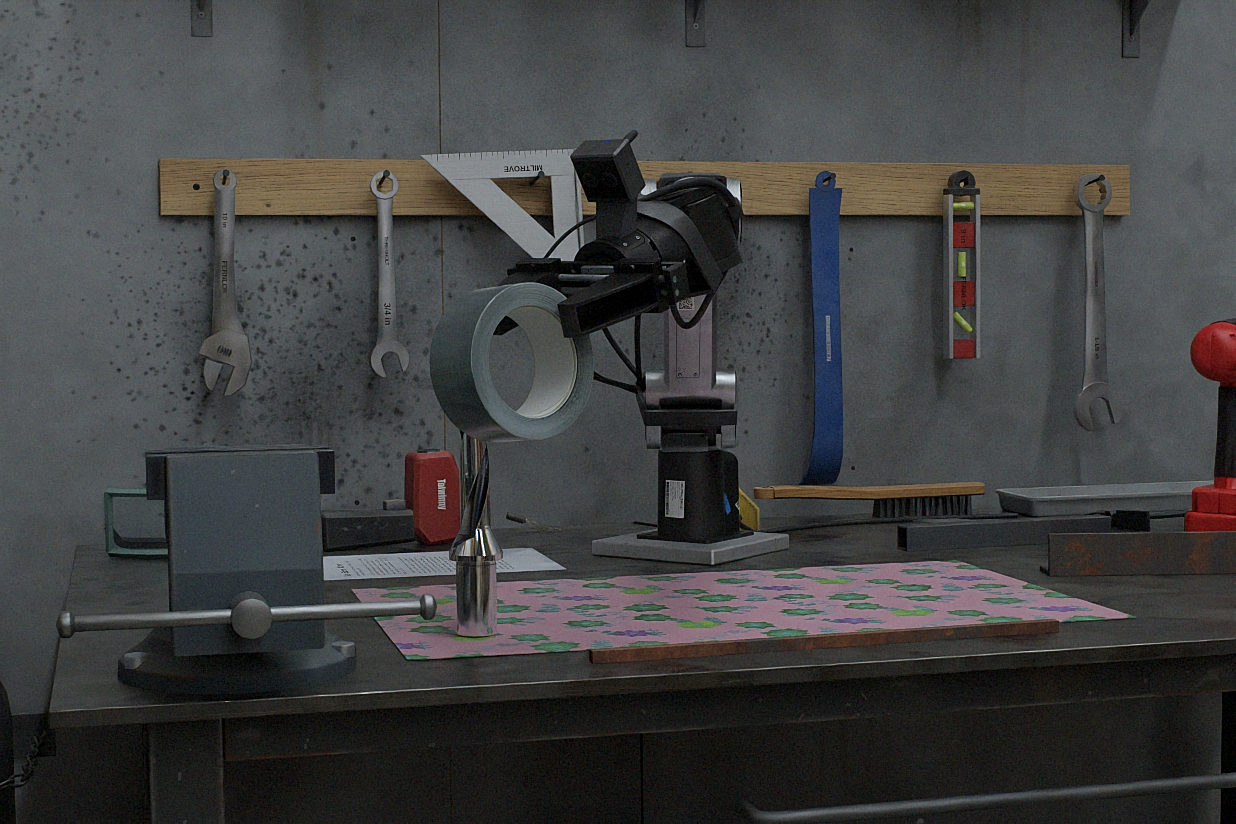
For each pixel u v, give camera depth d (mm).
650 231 1476
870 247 2418
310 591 1294
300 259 2243
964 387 2461
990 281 2462
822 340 2351
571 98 2313
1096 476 2514
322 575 1297
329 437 2263
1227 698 2446
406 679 1375
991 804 1483
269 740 1389
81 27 2168
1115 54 2488
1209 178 2532
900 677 1509
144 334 2204
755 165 2355
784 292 2393
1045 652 1461
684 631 1549
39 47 2158
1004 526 2045
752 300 2384
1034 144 2467
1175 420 2539
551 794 2354
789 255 2392
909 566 1896
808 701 1491
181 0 2194
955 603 1671
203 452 1340
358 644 1514
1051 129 2471
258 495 1295
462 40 2276
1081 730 2529
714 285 1526
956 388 2458
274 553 1290
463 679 1373
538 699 1437
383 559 1988
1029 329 2479
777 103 2378
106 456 2201
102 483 2201
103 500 2202
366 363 2269
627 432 2353
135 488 2211
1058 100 2472
